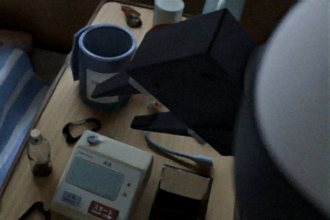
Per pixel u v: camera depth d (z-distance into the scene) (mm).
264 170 86
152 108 784
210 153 732
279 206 82
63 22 1405
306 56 82
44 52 1385
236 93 254
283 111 83
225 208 658
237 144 105
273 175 83
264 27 1268
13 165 644
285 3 1184
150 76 278
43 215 599
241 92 250
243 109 103
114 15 974
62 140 702
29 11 1389
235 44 247
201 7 1261
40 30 1451
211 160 700
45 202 615
